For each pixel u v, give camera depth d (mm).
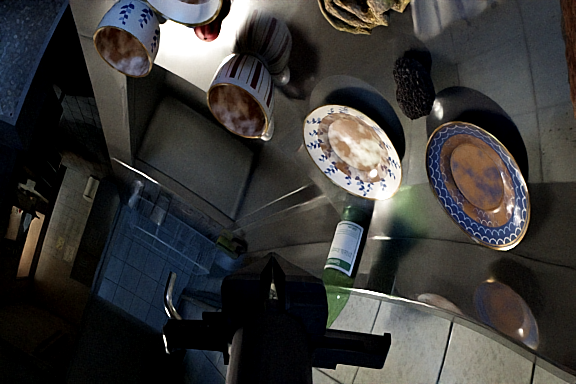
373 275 312
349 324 378
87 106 2173
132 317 2129
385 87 109
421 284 211
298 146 295
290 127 273
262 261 187
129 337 2170
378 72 104
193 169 789
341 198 315
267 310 144
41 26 677
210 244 1139
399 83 80
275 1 124
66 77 1778
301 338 133
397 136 140
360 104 155
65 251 5196
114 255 2009
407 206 200
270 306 143
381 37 70
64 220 5039
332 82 162
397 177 171
